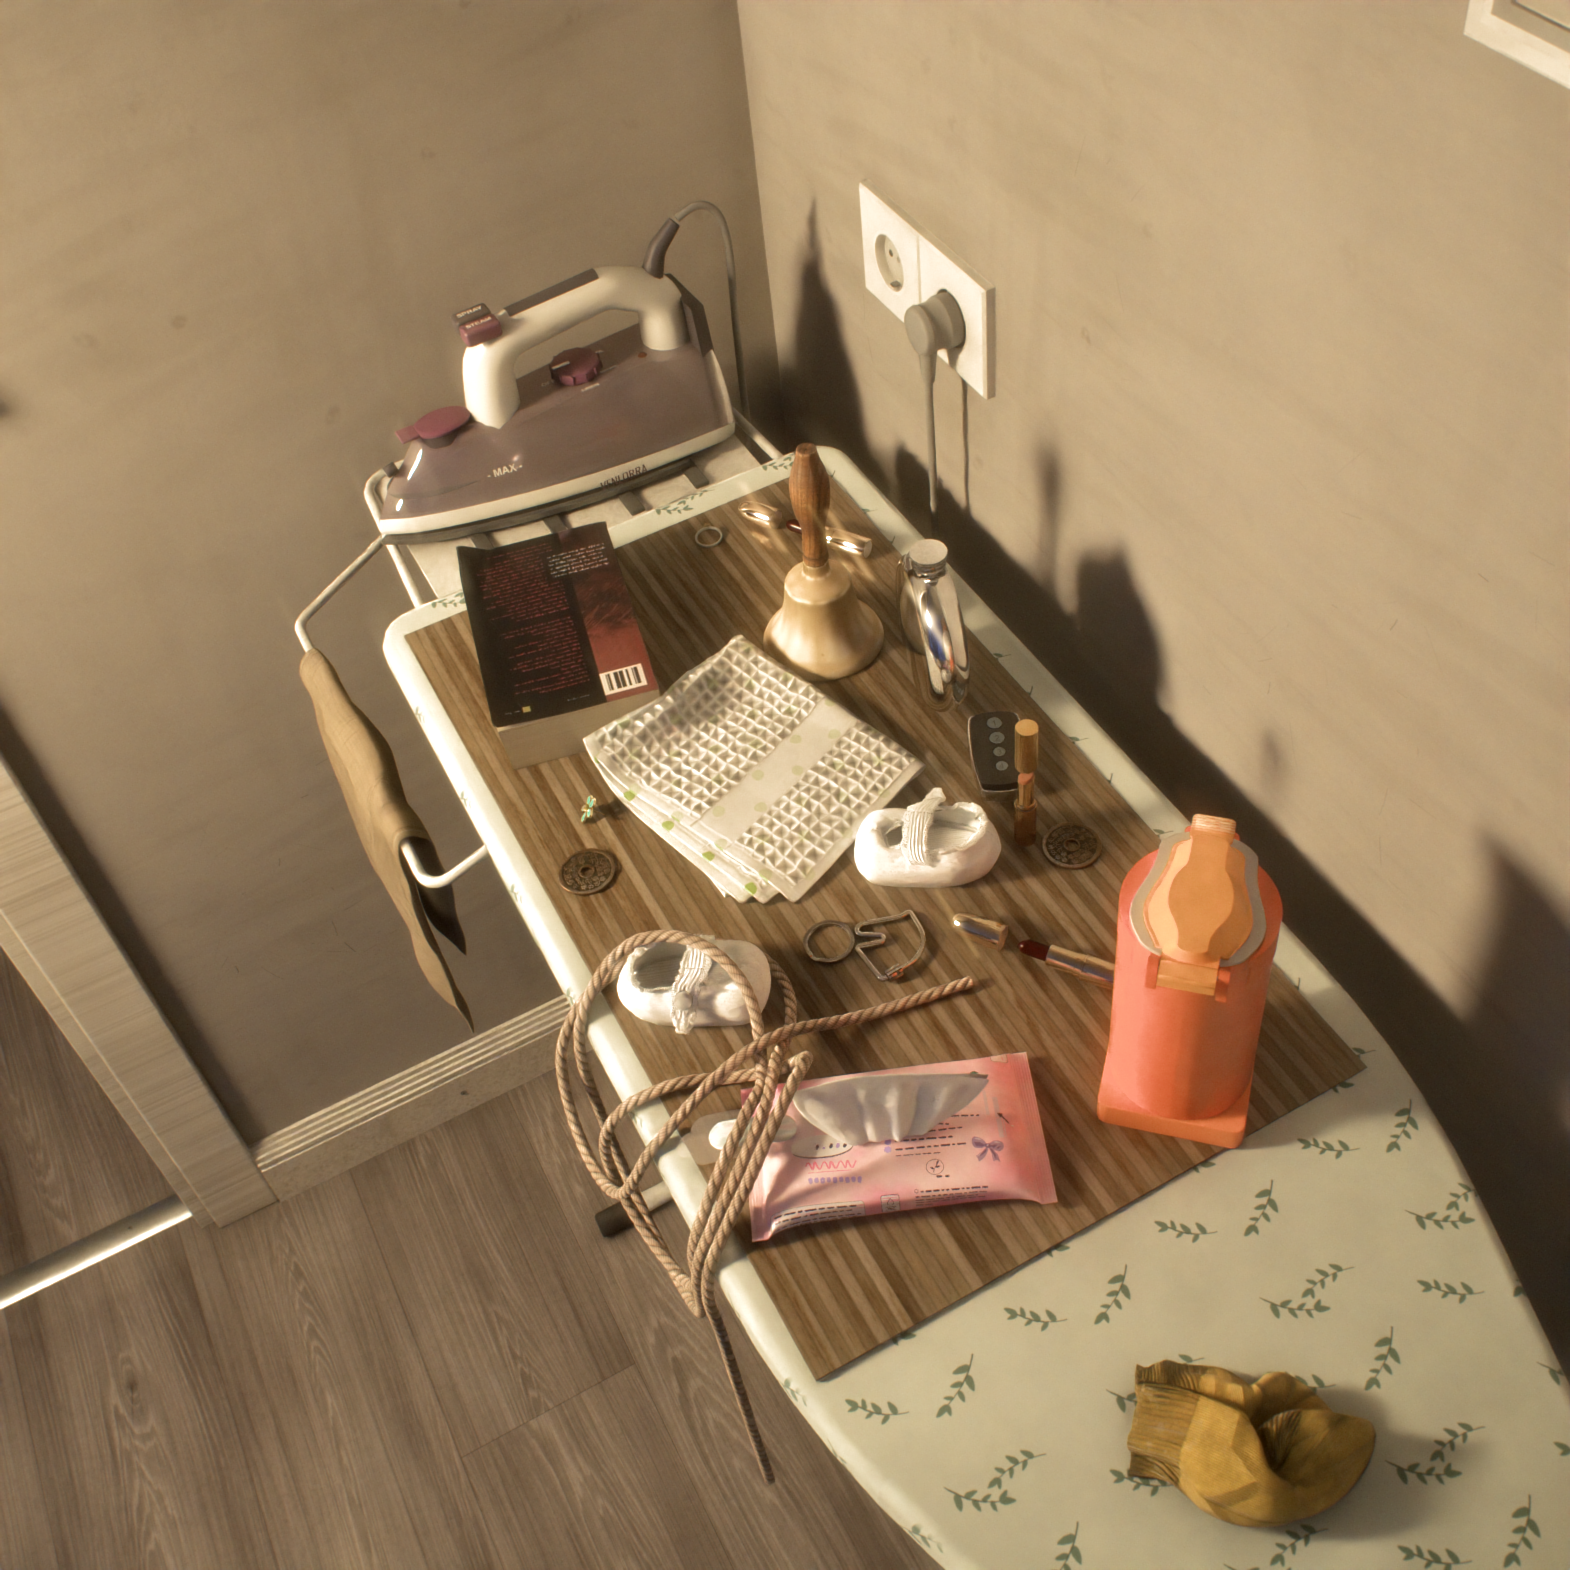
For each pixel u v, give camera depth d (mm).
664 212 1388
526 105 1276
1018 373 1136
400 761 1624
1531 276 701
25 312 1198
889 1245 874
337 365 1336
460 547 1200
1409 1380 807
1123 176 935
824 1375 833
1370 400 824
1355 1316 830
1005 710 1115
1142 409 1014
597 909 1036
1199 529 1010
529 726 1095
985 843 1010
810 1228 885
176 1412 1779
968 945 994
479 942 1838
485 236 1327
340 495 1410
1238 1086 881
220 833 1575
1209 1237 864
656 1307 1808
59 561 1329
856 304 1330
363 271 1297
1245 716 1049
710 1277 881
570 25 1254
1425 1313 827
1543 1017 898
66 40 1103
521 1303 1825
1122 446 1052
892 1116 881
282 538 1410
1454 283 742
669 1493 1679
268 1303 1851
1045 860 1030
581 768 1115
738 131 1374
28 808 1442
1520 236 698
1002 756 1072
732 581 1223
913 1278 861
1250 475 940
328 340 1319
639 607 1213
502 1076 1980
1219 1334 830
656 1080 952
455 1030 1912
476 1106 1992
